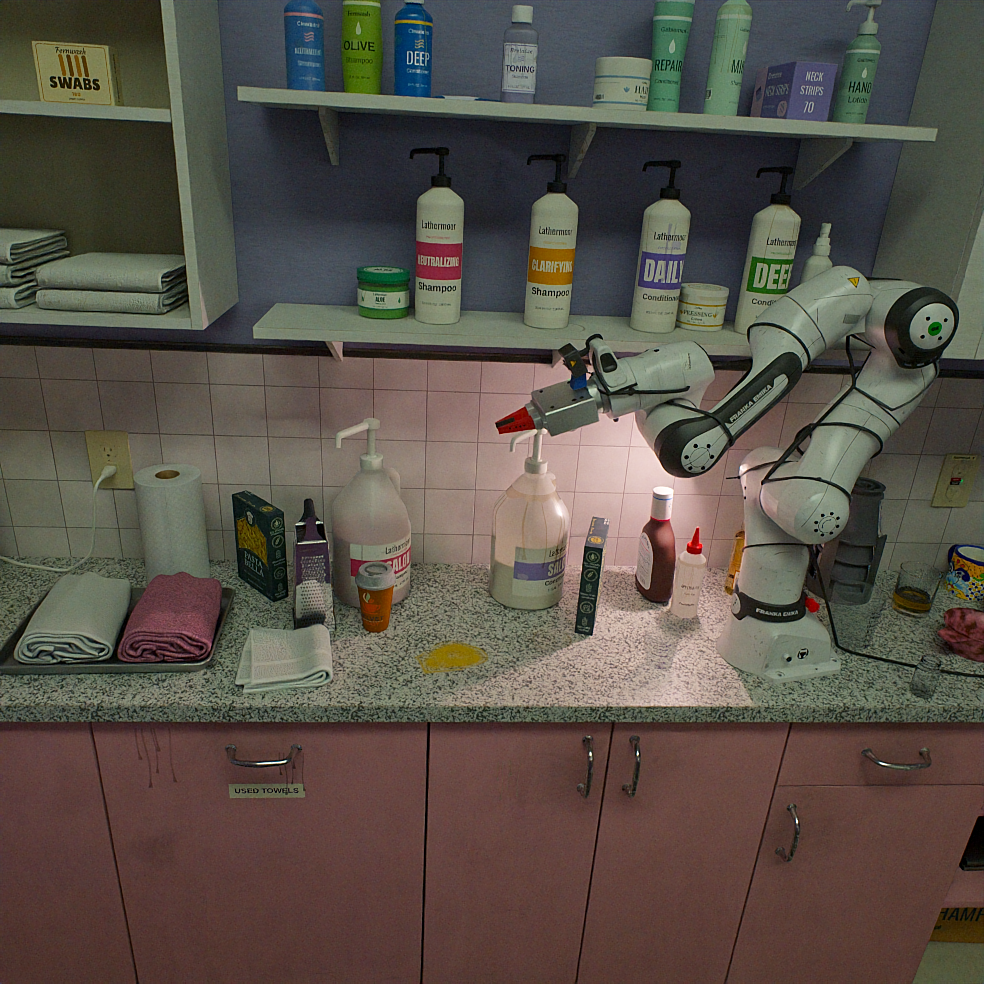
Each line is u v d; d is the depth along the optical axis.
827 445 1.298
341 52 1.299
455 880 1.509
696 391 1.272
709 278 1.564
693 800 1.465
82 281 1.254
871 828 1.521
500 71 1.397
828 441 1.299
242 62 1.367
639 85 1.264
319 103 1.202
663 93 1.339
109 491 1.655
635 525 1.763
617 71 1.253
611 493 1.728
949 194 1.346
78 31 1.323
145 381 1.568
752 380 1.202
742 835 1.508
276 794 1.398
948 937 1.846
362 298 1.433
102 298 1.269
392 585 1.471
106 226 1.446
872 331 1.250
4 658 1.361
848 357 1.297
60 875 1.444
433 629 1.527
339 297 1.535
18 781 1.353
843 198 1.518
